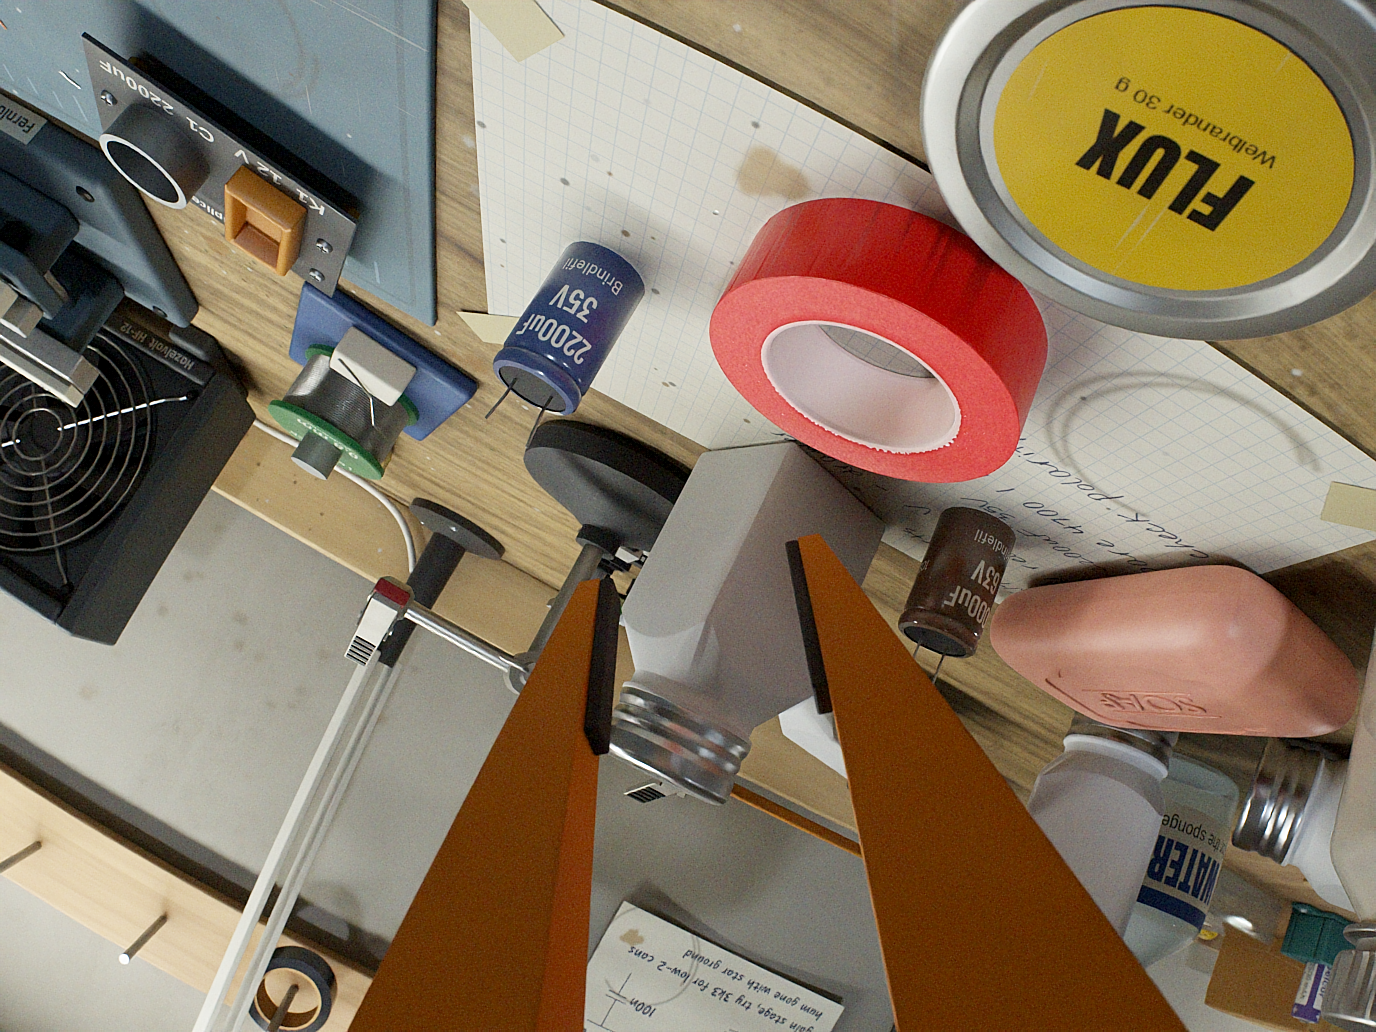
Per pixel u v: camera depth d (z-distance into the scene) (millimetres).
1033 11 81
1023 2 80
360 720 529
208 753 544
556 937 81
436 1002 75
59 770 511
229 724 552
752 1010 607
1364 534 162
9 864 443
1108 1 77
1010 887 73
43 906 489
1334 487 155
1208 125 84
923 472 187
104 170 273
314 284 259
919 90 125
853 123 137
